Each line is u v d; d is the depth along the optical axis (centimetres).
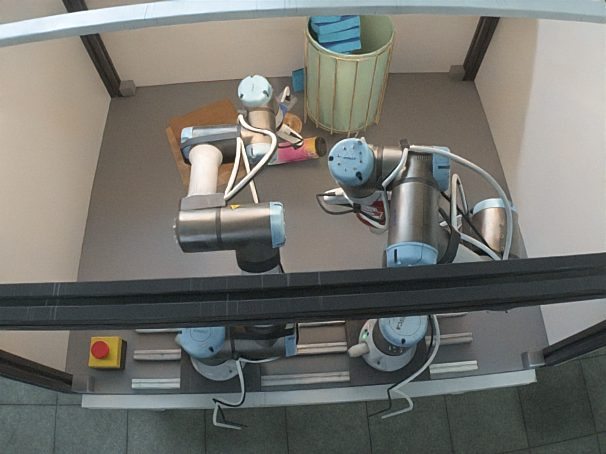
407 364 98.6
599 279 41.6
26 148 89.7
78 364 101.4
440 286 42.6
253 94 84.1
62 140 106.0
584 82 82.8
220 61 132.9
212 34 123.4
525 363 99.0
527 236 112.0
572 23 84.0
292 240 115.2
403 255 53.4
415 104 134.9
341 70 101.6
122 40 122.3
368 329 100.1
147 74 135.3
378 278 42.1
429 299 41.1
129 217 118.7
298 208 119.3
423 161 58.6
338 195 76.6
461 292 41.3
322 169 124.6
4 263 80.5
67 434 157.0
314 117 122.7
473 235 71.9
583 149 85.6
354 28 101.0
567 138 91.1
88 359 101.9
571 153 90.1
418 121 131.9
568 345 88.8
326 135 129.8
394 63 137.1
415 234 54.0
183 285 41.9
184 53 129.0
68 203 108.5
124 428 158.6
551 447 152.9
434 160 58.2
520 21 105.6
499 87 121.9
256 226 70.8
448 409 160.8
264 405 98.0
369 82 106.3
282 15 57.9
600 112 78.8
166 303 41.3
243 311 40.8
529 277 42.8
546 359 96.4
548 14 57.9
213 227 70.6
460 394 163.1
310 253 113.6
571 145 89.8
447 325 105.0
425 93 136.9
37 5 92.1
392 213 57.7
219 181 123.1
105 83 131.8
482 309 44.0
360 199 68.9
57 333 98.9
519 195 115.3
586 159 84.8
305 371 100.8
